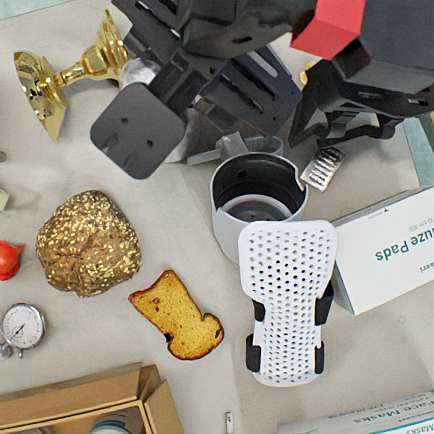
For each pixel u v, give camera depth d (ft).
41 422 1.639
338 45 1.039
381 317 2.071
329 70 1.475
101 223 2.082
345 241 1.779
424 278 1.743
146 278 2.147
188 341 2.064
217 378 2.057
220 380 2.055
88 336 2.111
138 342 2.099
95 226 2.071
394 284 1.743
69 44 2.349
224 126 1.472
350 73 1.067
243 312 2.104
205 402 2.040
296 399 2.025
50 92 2.042
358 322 2.073
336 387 2.026
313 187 2.186
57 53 2.344
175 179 2.218
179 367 2.072
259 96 1.366
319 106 1.497
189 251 2.160
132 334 2.106
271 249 1.711
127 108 1.165
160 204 2.202
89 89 2.307
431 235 1.767
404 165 2.184
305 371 1.944
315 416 2.006
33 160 2.259
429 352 2.031
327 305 1.841
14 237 2.201
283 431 1.920
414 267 1.751
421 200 1.790
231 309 2.108
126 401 1.603
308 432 1.866
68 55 2.340
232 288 2.124
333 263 1.766
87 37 2.352
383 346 2.048
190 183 2.212
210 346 2.055
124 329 2.111
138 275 2.151
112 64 2.063
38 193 2.232
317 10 0.978
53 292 2.151
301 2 0.991
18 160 2.262
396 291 1.739
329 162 2.165
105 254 2.066
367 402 2.006
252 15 1.008
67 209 2.117
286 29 1.038
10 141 2.279
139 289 2.140
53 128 2.081
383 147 2.203
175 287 2.107
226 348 2.079
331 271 1.780
